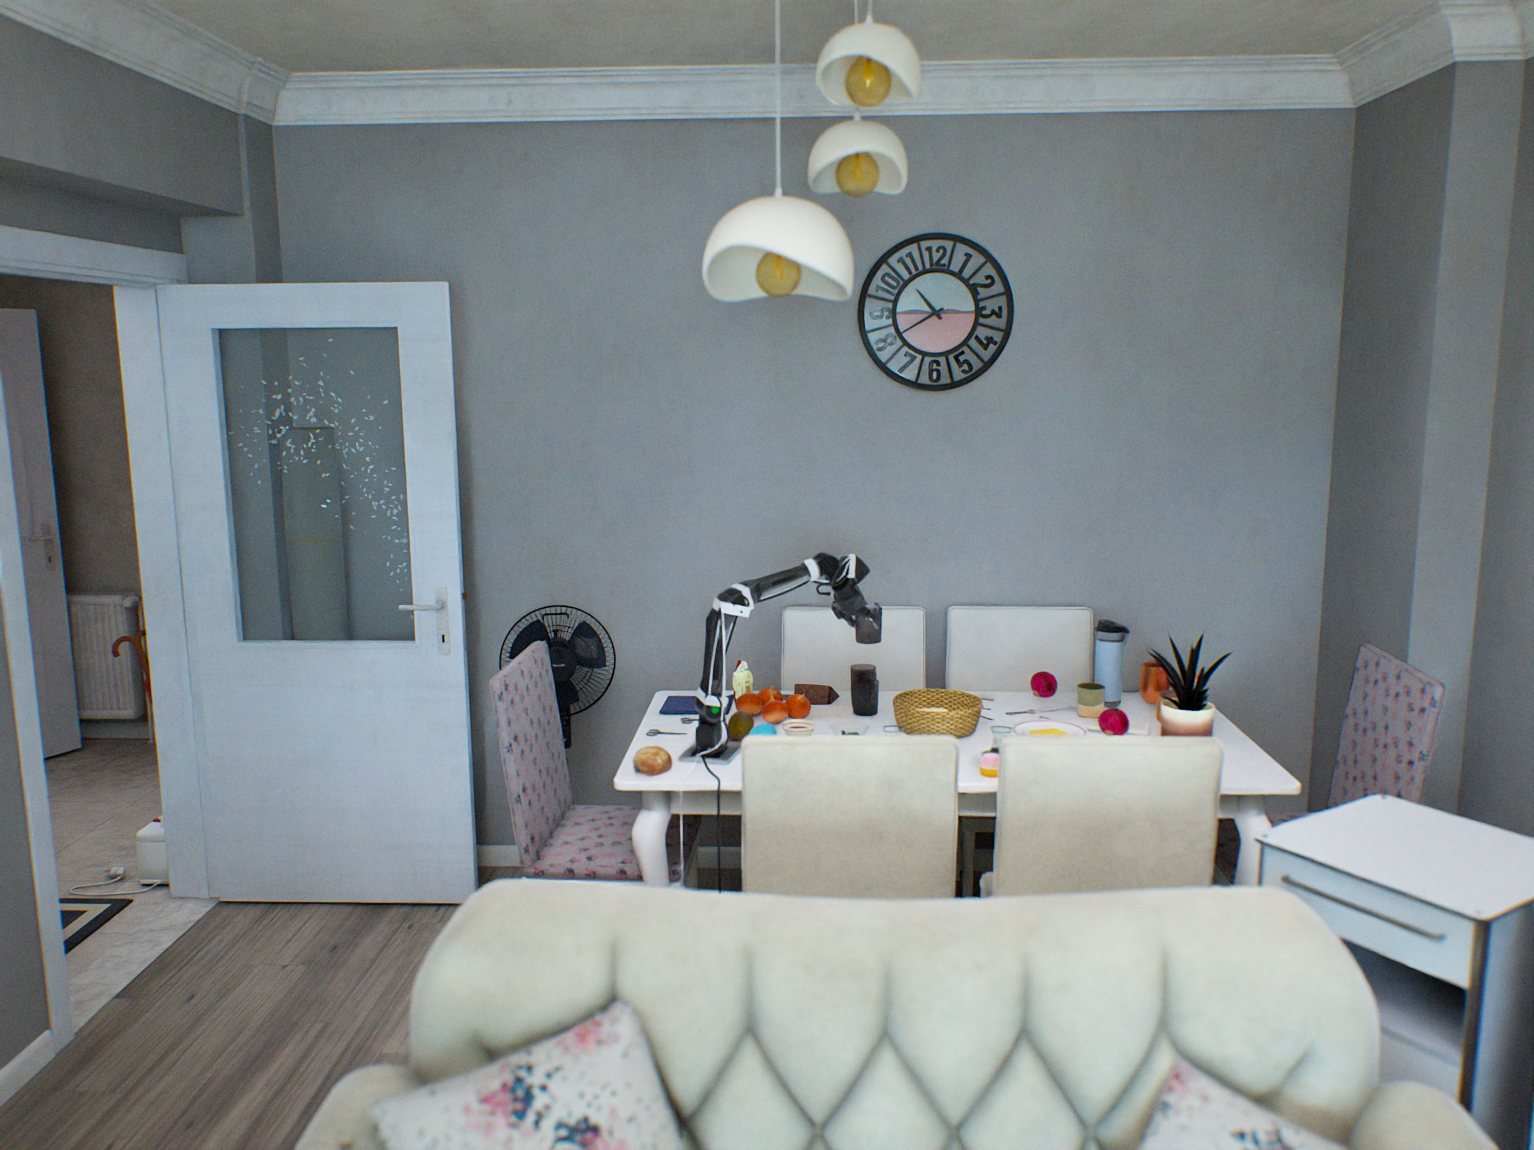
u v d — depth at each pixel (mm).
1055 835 2822
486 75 3996
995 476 4254
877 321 4157
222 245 4022
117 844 4789
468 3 3239
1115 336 4158
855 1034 2006
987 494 4265
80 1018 3512
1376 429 3860
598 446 4293
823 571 3357
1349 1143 1971
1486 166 3418
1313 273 4098
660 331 4218
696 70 3966
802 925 2064
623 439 4285
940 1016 1993
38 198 3284
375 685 4096
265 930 4055
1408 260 3650
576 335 4232
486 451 4312
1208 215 4081
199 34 3485
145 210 3806
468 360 4261
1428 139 3531
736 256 2701
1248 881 3180
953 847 2848
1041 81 3982
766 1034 2029
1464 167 3421
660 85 4024
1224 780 3123
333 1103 1993
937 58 3879
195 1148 2934
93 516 5976
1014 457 4240
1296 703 4344
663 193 4140
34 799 3243
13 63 2852
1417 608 3632
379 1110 1908
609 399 4264
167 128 3527
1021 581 4312
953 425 4231
